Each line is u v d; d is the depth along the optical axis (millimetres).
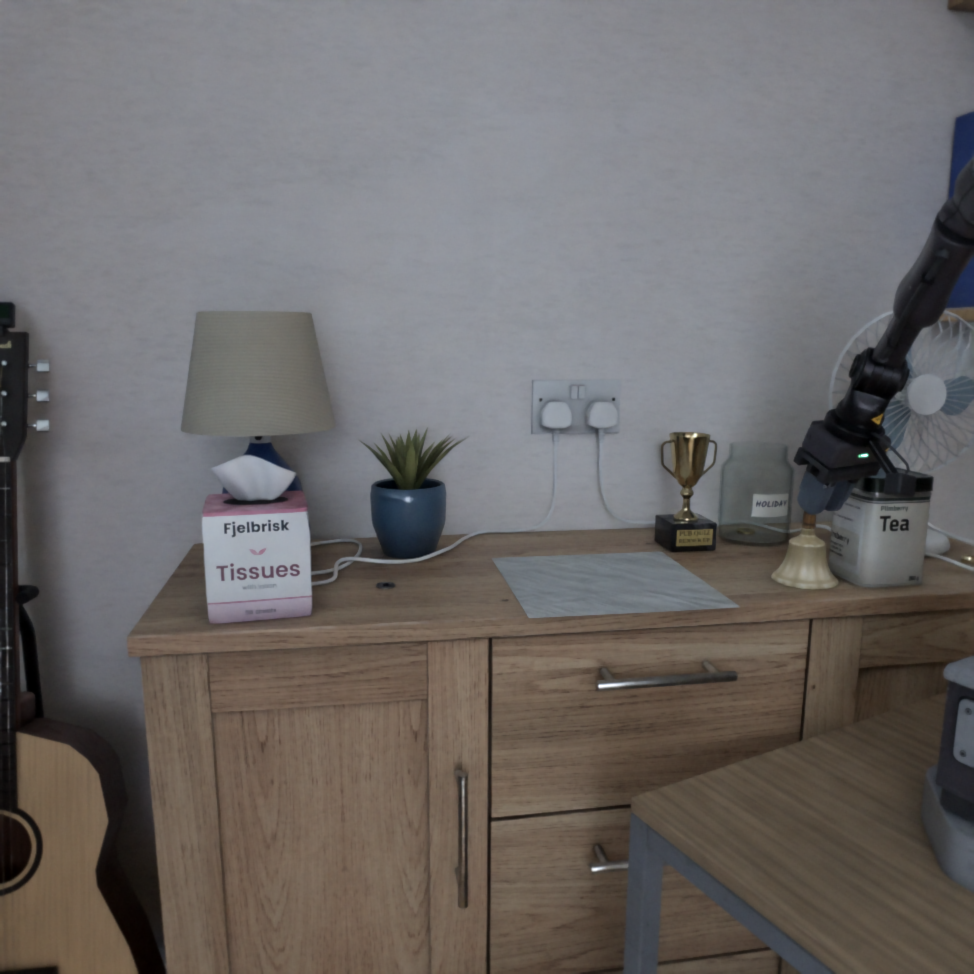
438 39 1188
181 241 1178
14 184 1128
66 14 1101
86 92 1123
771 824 740
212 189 1173
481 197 1239
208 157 1164
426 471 1162
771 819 748
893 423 1237
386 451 1284
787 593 1010
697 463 1195
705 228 1306
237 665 888
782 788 800
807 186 1322
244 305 1209
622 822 1006
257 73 1155
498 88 1214
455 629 912
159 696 880
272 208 1191
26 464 1197
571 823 994
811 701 1020
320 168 1192
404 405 1276
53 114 1120
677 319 1325
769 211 1319
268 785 927
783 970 1091
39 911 1019
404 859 973
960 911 624
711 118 1276
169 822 907
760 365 1364
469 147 1222
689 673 984
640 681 927
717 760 1013
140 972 1039
